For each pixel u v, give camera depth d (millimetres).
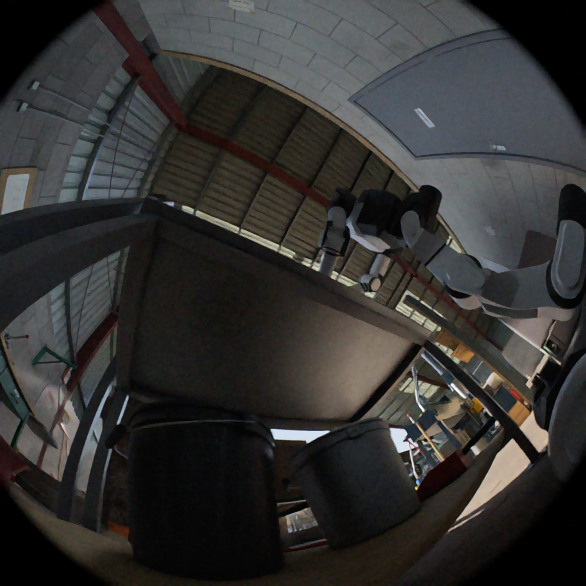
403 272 8833
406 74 722
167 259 467
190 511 125
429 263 614
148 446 187
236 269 519
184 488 148
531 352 5130
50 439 668
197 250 440
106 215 279
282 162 4844
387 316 702
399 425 13036
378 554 69
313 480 312
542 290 229
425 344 776
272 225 5632
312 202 5695
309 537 576
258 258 503
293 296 584
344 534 189
